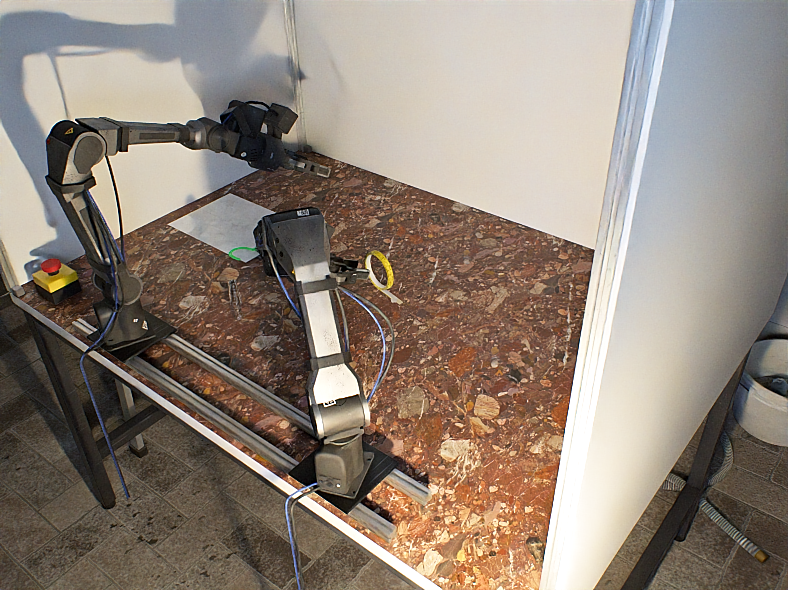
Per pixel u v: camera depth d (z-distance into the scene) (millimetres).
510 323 1533
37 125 1585
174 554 1977
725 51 605
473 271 1691
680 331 869
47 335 1737
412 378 1404
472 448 1259
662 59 500
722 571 1897
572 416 717
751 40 655
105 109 1695
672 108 552
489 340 1490
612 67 1512
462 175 1902
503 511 1153
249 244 1808
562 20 1532
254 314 1579
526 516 1144
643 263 642
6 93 1511
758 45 679
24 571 1946
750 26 636
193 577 1920
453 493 1183
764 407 2175
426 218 1890
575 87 1585
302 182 2068
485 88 1731
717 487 2113
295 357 1462
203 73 1870
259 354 1472
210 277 1697
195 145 1411
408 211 1922
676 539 1971
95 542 2013
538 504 1162
